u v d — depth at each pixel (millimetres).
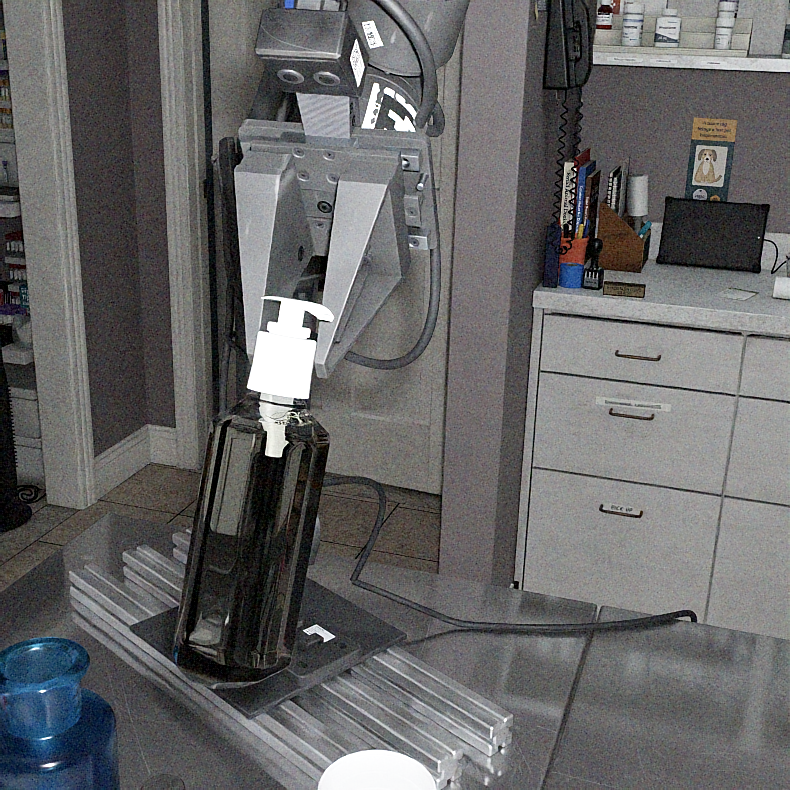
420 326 3441
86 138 3214
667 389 2524
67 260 3189
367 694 963
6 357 3315
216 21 3405
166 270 3559
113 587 1129
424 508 3519
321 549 3236
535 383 2626
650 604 2709
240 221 539
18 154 3105
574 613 1160
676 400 2526
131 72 3377
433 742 908
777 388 2443
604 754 941
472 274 2311
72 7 3068
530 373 2622
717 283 2648
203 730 958
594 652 1091
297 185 560
